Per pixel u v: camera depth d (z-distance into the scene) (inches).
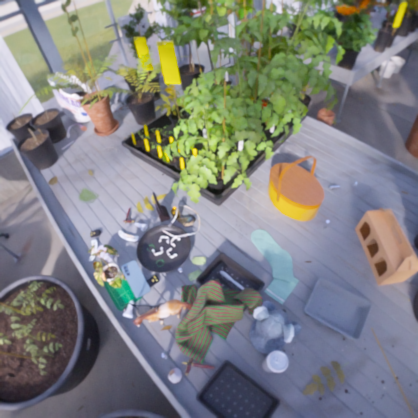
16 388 47.26
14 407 43.15
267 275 41.31
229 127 46.43
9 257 83.87
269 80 36.93
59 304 55.64
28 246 86.03
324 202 48.89
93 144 68.41
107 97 63.25
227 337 36.13
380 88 128.64
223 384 32.16
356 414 27.90
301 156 57.44
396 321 34.21
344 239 43.59
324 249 42.91
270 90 37.32
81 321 53.83
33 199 100.58
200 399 29.97
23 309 58.76
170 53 49.06
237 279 41.30
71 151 68.02
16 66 73.06
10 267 81.26
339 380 30.69
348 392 29.61
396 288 37.21
